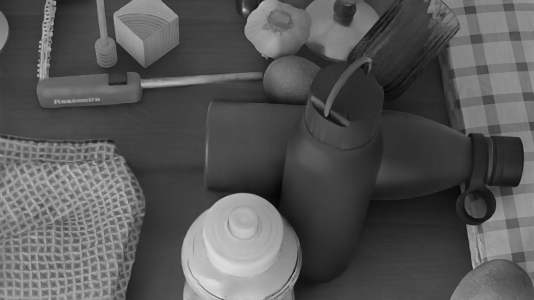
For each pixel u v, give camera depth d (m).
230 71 0.975
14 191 0.886
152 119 0.943
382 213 0.904
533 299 0.793
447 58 0.976
